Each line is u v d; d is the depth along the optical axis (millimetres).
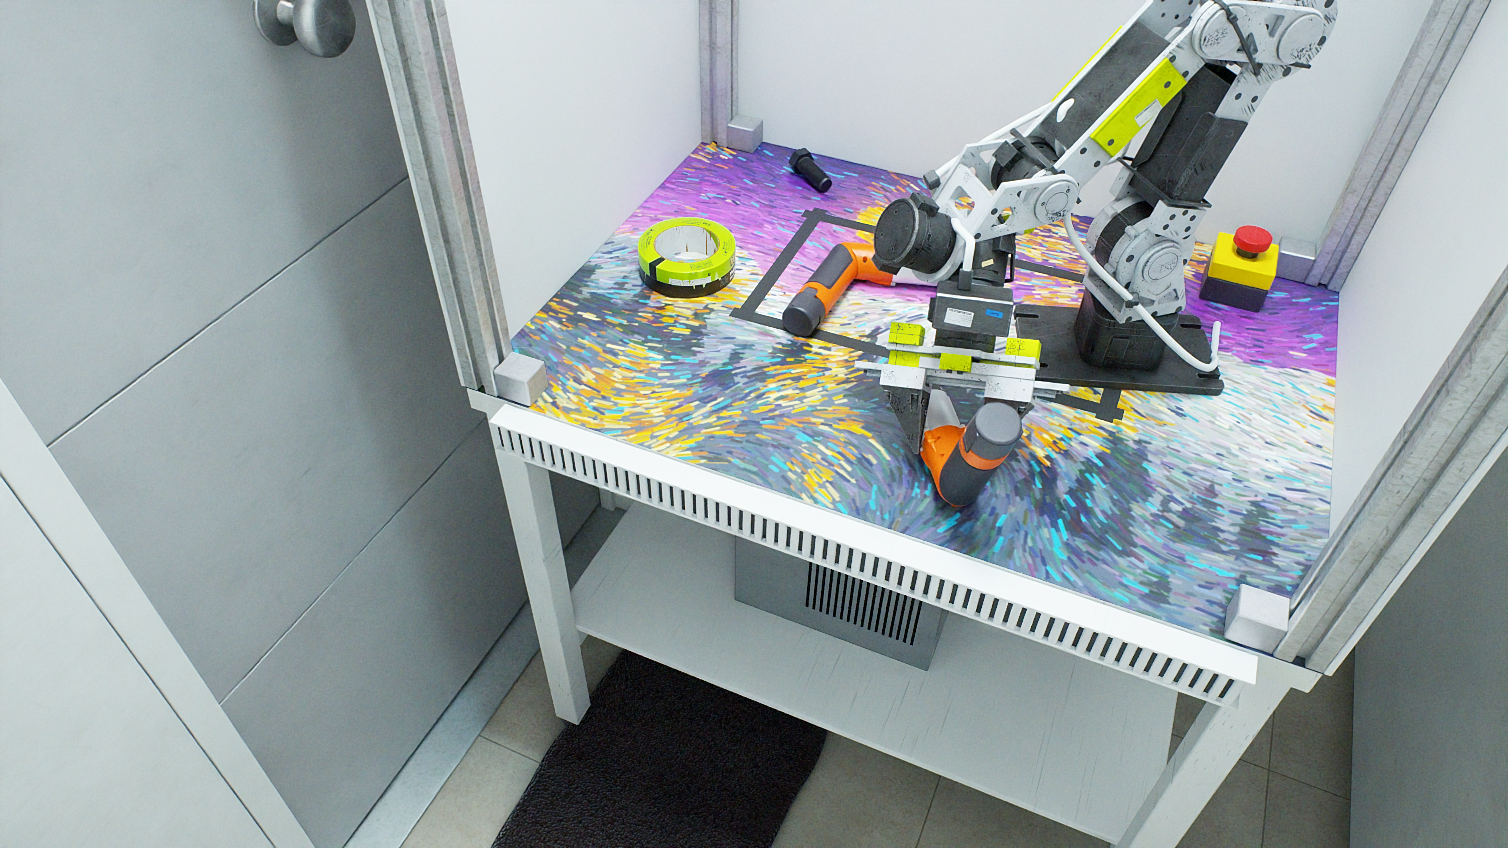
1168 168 959
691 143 1429
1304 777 1530
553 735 1563
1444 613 1393
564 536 1794
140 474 920
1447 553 1448
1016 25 1213
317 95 977
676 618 1442
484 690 1613
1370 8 1056
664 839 1444
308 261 1031
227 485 1021
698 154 1435
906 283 1212
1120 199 1017
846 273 1178
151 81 815
